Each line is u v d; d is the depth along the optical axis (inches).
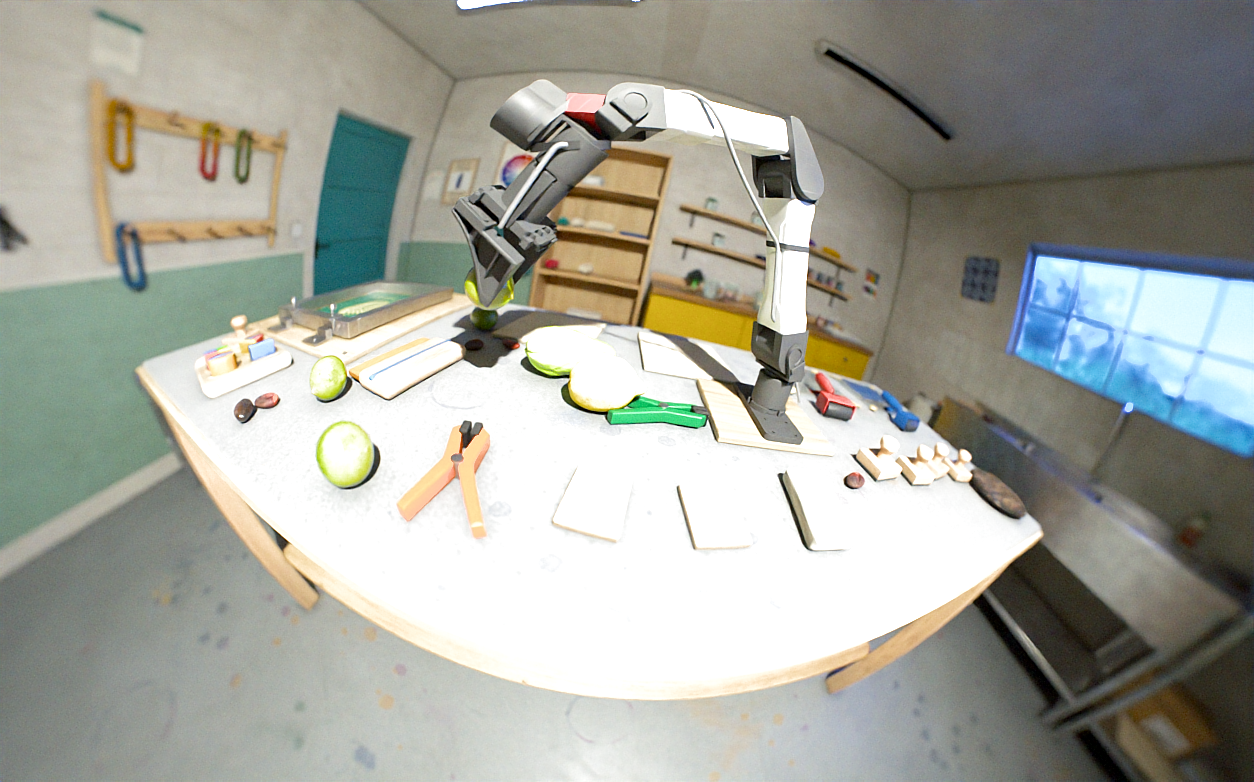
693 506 11.29
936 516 11.60
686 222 95.31
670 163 76.00
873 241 94.55
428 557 6.38
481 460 10.90
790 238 14.85
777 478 14.43
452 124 76.10
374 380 12.06
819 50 36.00
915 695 15.56
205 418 4.20
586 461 13.08
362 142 47.33
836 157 83.13
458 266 97.80
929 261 79.63
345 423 6.99
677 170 88.75
